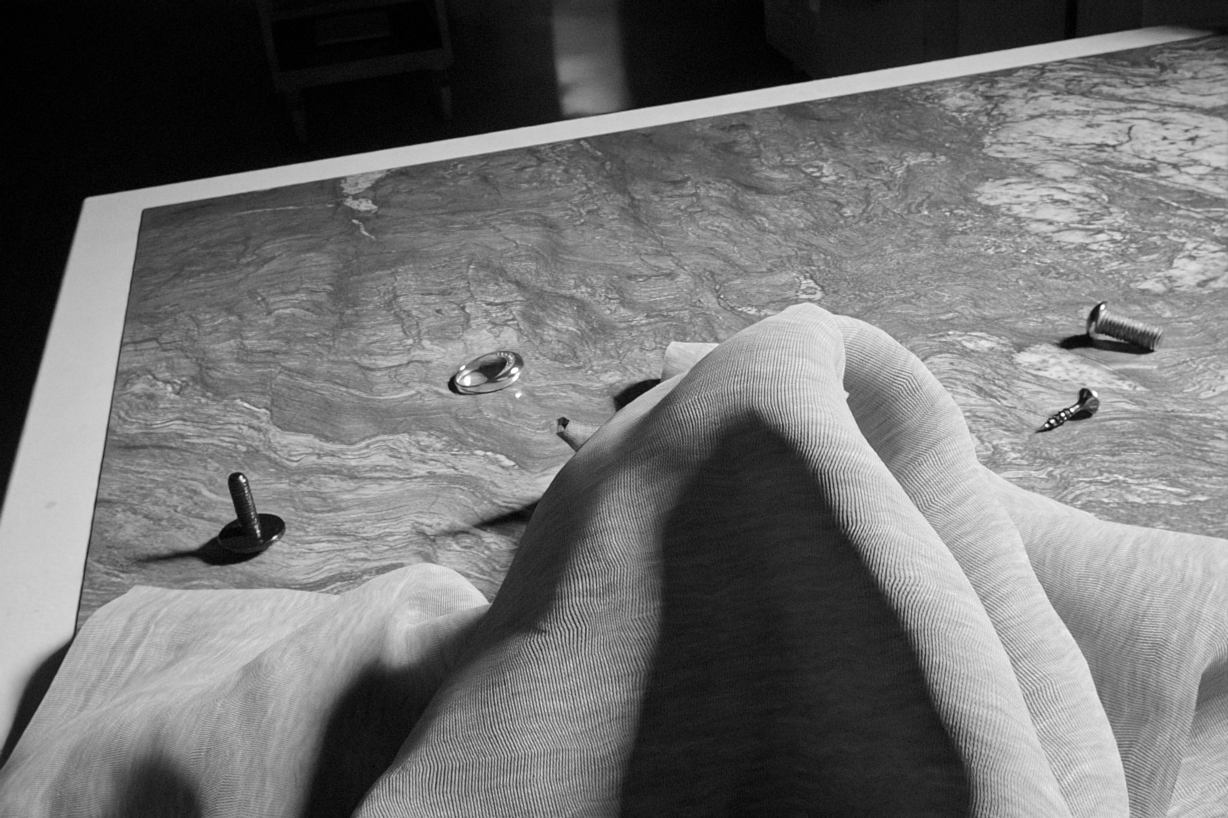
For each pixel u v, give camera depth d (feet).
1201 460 1.377
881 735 0.798
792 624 0.856
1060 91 2.327
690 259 1.892
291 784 0.942
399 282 1.917
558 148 2.317
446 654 1.135
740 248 1.908
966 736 0.761
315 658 1.047
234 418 1.632
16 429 9.291
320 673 1.038
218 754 0.966
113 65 16.967
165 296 1.950
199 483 1.515
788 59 14.659
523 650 0.867
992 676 0.780
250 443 1.578
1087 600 0.981
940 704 0.771
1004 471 1.392
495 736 0.847
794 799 0.874
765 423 0.861
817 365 0.898
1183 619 0.954
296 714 0.990
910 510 0.840
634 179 2.165
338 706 1.035
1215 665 0.963
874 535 0.817
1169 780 0.930
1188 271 1.726
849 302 1.739
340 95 15.045
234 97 15.348
